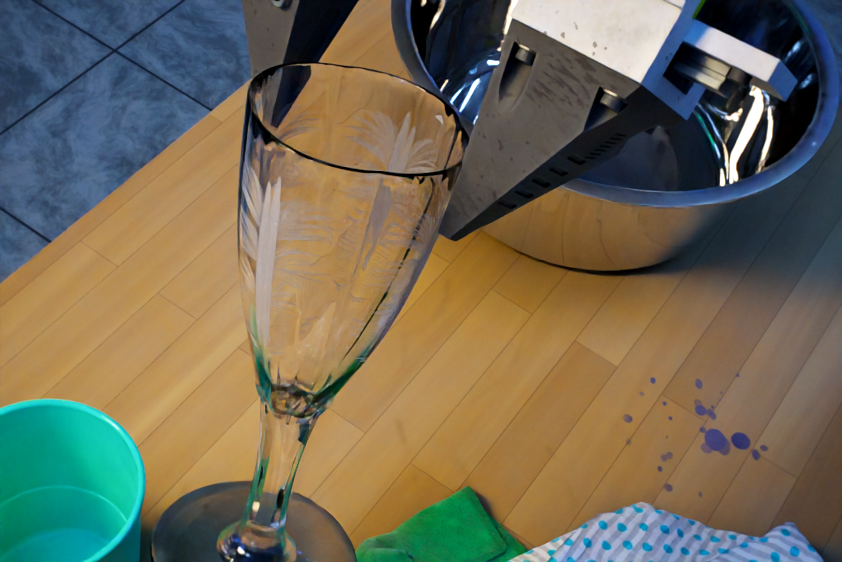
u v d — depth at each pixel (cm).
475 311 69.3
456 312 69.1
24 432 52.1
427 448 63.8
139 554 53.5
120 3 209.1
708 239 74.8
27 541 57.7
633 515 60.9
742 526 63.6
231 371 64.9
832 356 70.9
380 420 64.4
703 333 70.6
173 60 203.0
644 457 65.2
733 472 65.4
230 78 202.3
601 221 66.3
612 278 72.0
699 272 73.2
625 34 33.2
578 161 36.3
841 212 77.6
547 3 34.3
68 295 66.3
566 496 63.3
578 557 58.3
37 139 189.3
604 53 33.4
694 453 65.8
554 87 34.6
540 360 68.0
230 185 72.3
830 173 79.5
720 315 71.5
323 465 62.4
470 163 36.7
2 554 57.0
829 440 67.4
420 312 68.8
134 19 207.3
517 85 35.6
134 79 199.3
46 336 64.7
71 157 188.1
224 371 64.9
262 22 40.4
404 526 60.3
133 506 53.0
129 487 52.7
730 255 74.3
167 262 68.5
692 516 63.6
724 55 33.0
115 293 66.8
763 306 72.3
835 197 78.3
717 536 62.2
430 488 62.5
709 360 69.5
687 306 71.6
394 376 66.1
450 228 37.5
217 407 63.6
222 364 65.1
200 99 198.7
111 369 64.0
